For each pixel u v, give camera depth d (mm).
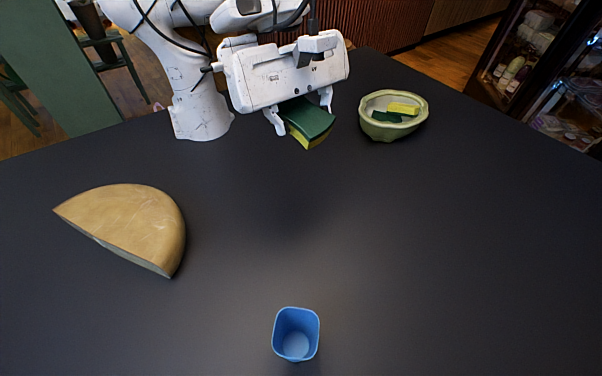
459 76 2889
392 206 636
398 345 448
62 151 727
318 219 607
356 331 460
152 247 473
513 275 533
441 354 441
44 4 1402
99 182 660
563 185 696
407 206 638
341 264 538
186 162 713
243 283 508
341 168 714
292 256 546
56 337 442
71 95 1716
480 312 485
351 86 993
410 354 440
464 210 635
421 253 559
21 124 2158
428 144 789
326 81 407
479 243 578
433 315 480
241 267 528
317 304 487
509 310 489
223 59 325
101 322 458
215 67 320
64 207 523
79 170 684
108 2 501
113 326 454
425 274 529
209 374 415
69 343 437
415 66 3014
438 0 2982
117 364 420
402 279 521
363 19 2503
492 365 433
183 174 685
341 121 851
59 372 411
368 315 477
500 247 573
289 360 404
